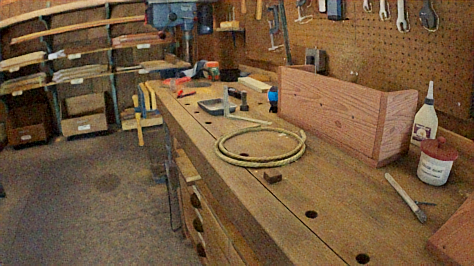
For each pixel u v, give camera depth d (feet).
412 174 1.508
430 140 1.470
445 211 1.073
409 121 1.664
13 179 6.764
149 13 5.994
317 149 2.001
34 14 7.856
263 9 4.652
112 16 10.453
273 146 2.092
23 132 8.865
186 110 3.125
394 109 1.532
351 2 2.759
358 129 1.759
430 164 1.331
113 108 11.709
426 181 1.368
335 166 1.730
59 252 4.247
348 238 1.070
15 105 9.681
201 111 3.040
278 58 4.526
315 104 2.181
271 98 3.128
